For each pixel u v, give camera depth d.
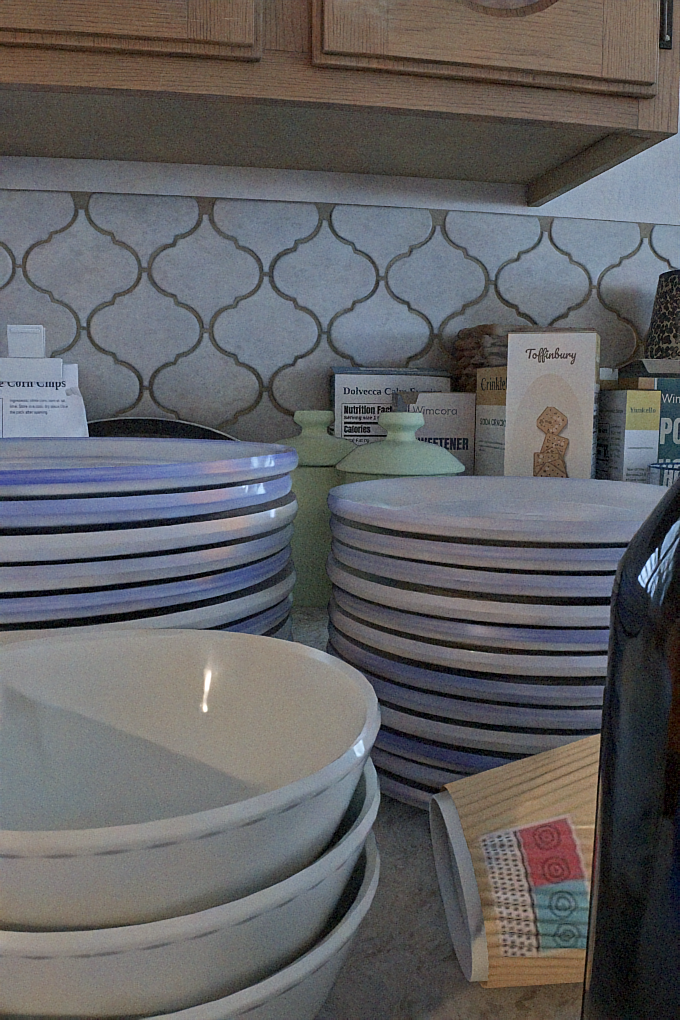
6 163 0.902
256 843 0.177
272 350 0.976
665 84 0.716
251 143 0.860
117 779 0.281
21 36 0.606
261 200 0.952
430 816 0.317
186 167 0.939
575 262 1.034
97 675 0.291
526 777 0.287
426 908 0.332
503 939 0.258
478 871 0.263
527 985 0.274
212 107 0.752
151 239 0.934
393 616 0.389
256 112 0.765
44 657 0.284
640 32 0.685
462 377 0.987
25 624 0.355
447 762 0.375
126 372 0.948
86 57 0.627
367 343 0.995
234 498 0.369
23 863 0.159
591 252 1.033
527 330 0.911
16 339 0.755
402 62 0.660
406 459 0.709
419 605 0.373
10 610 0.316
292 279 0.969
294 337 0.978
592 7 0.675
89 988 0.166
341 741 0.245
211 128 0.812
